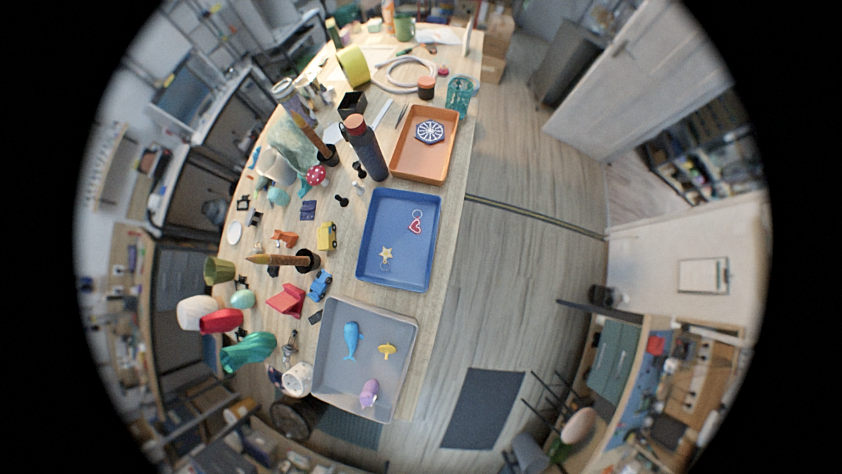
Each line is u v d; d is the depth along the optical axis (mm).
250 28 614
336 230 377
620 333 548
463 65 456
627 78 531
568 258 1224
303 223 383
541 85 1260
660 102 477
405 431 1044
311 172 335
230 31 563
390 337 338
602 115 907
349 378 324
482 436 1008
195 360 879
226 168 1162
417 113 408
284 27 881
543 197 1306
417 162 393
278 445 827
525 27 1706
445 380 1117
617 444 305
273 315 350
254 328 345
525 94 1496
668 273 581
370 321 344
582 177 1331
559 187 1318
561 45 818
